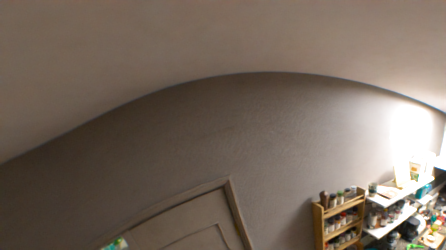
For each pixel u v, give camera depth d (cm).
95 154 22.5
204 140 54.8
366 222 156.6
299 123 79.0
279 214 98.3
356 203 124.8
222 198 72.0
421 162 156.2
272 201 91.2
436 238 205.4
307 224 117.0
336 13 16.7
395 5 11.9
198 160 56.9
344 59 46.1
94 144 20.8
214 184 65.1
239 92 53.5
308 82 69.2
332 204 113.7
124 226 41.2
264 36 23.7
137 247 49.3
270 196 89.0
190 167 55.8
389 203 124.1
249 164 73.3
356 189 130.8
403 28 19.2
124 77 12.5
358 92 90.2
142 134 35.4
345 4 13.6
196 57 23.1
